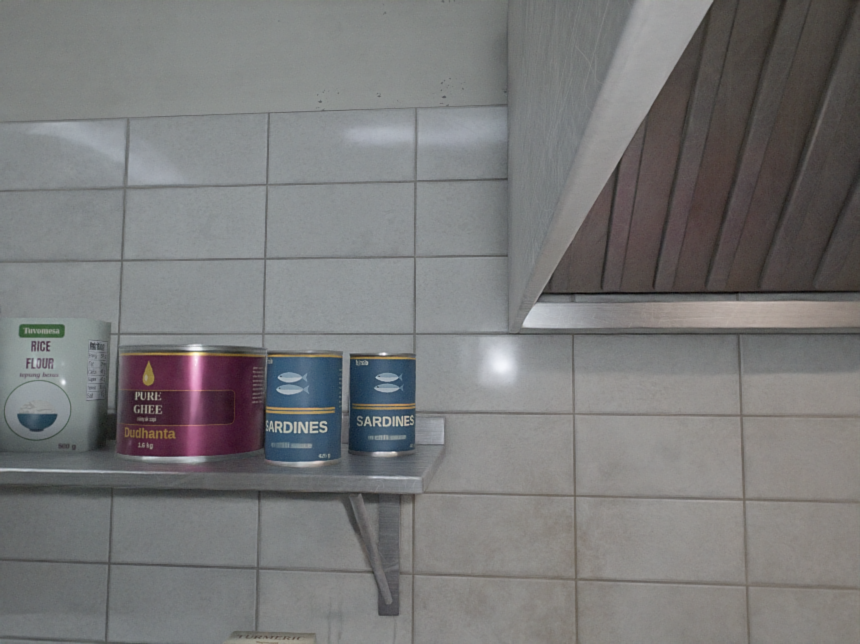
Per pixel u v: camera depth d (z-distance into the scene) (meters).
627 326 0.743
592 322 0.747
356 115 0.892
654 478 0.817
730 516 0.804
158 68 0.925
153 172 0.914
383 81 0.892
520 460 0.834
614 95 0.121
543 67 0.250
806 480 0.799
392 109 0.888
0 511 0.896
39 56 0.945
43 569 0.883
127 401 0.681
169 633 0.860
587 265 0.725
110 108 0.928
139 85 0.926
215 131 0.910
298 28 0.910
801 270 0.709
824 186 0.642
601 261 0.720
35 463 0.655
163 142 0.916
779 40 0.544
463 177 0.871
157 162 0.914
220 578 0.859
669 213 0.663
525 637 0.816
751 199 0.646
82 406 0.750
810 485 0.798
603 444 0.826
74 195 0.922
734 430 0.812
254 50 0.914
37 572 0.884
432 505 0.840
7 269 0.923
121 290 0.904
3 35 0.953
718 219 0.675
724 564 0.801
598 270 0.728
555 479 0.828
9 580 0.887
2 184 0.934
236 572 0.858
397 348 0.861
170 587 0.865
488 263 0.858
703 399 0.819
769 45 0.553
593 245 0.707
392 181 0.880
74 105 0.933
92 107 0.930
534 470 0.831
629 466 0.821
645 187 0.656
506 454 0.836
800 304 0.726
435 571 0.833
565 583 0.817
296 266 0.883
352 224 0.880
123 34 0.935
